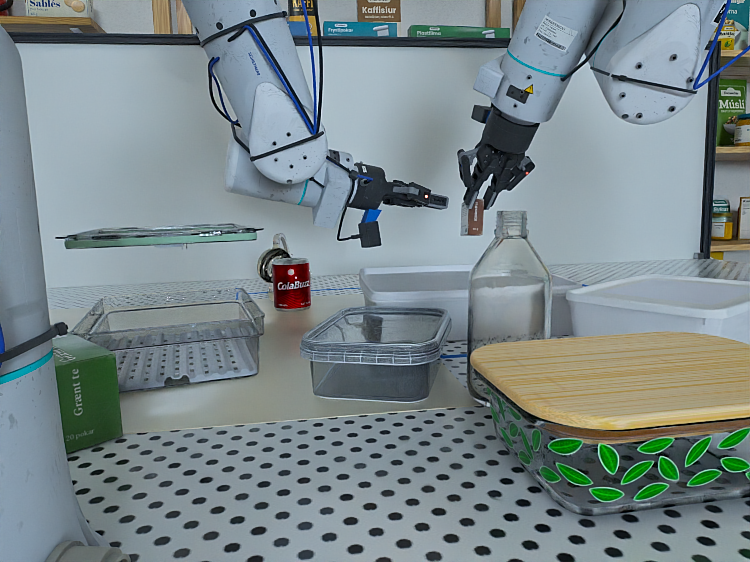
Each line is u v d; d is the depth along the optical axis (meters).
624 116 0.640
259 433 0.447
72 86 1.320
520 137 0.801
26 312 0.226
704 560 0.276
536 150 1.498
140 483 0.371
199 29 0.613
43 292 0.244
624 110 0.626
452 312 0.717
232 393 0.543
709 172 1.554
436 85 1.438
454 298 0.707
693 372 0.341
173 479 0.375
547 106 0.760
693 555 0.280
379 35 1.584
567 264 1.550
